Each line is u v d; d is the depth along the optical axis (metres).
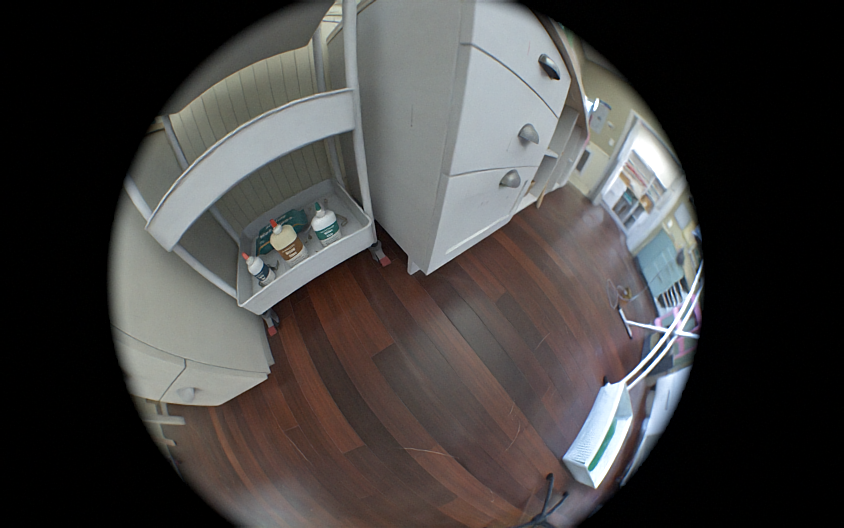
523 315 0.483
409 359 0.422
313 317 0.467
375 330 0.459
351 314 0.479
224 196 0.285
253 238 0.444
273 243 0.294
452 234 0.371
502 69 0.061
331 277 0.537
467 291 0.525
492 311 0.492
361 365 0.409
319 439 0.282
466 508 0.140
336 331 0.451
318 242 0.431
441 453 0.281
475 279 0.547
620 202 1.122
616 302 0.489
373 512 0.142
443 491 0.200
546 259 0.614
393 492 0.202
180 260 0.121
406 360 0.421
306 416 0.314
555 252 0.644
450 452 0.281
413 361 0.420
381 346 0.438
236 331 0.270
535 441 0.253
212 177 0.081
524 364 0.401
